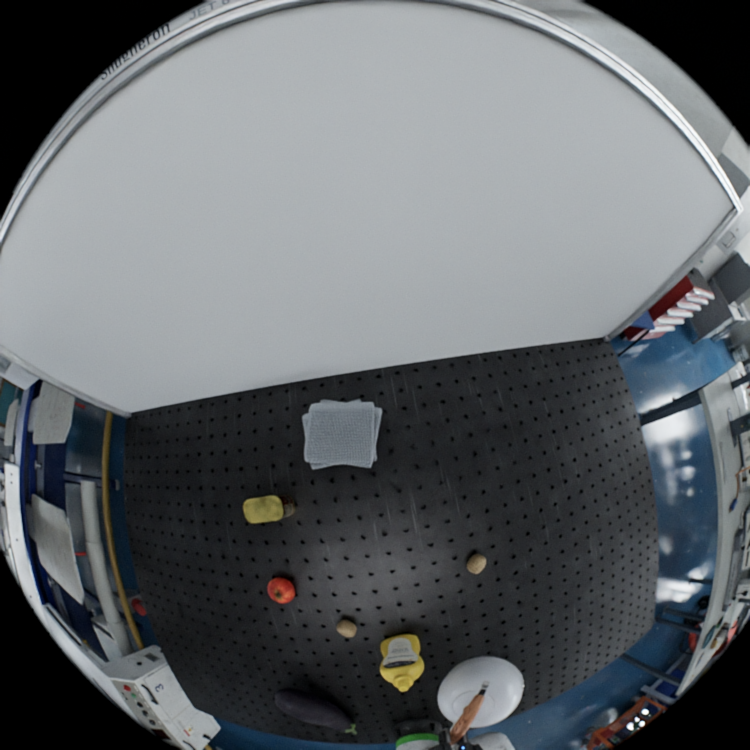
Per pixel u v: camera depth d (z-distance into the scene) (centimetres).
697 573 76.3
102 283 19.2
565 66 6.9
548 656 36.3
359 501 56.5
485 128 16.4
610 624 37.2
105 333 27.5
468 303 47.6
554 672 32.7
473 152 19.4
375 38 7.0
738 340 174.9
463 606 46.8
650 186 18.0
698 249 27.4
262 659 36.4
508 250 34.7
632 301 52.5
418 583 49.9
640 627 32.7
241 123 12.0
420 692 34.3
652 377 155.2
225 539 50.5
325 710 25.9
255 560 49.2
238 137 13.3
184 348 41.0
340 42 7.0
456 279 40.4
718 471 45.3
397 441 62.0
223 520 52.4
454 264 36.9
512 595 46.6
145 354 37.9
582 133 14.4
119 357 35.0
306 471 58.7
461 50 8.1
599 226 28.6
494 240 32.6
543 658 36.3
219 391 62.9
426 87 12.2
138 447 57.3
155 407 62.8
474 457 60.6
